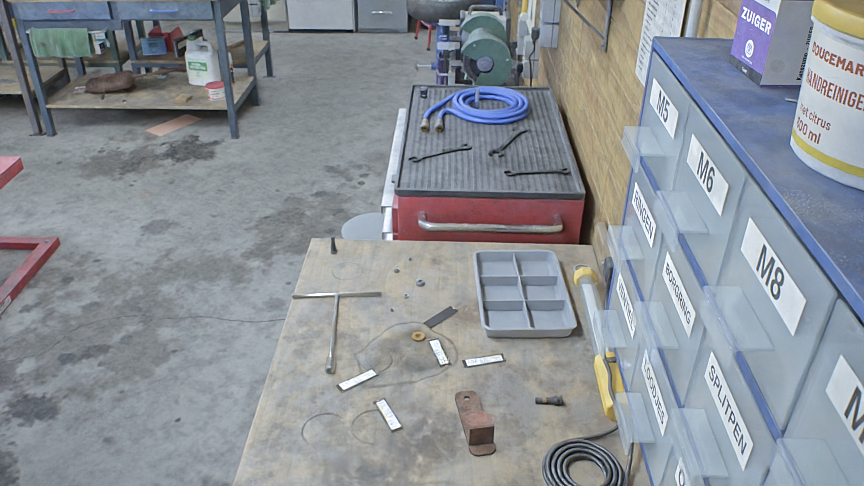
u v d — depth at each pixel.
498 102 2.164
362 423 1.149
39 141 4.171
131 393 2.416
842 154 0.395
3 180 2.734
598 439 1.123
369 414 1.166
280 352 1.293
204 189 3.668
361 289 1.460
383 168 3.886
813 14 0.399
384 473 1.064
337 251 1.579
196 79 4.379
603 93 1.641
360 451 1.100
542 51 2.753
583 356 1.291
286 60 5.444
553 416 1.165
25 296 2.875
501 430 1.139
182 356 2.581
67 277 2.993
